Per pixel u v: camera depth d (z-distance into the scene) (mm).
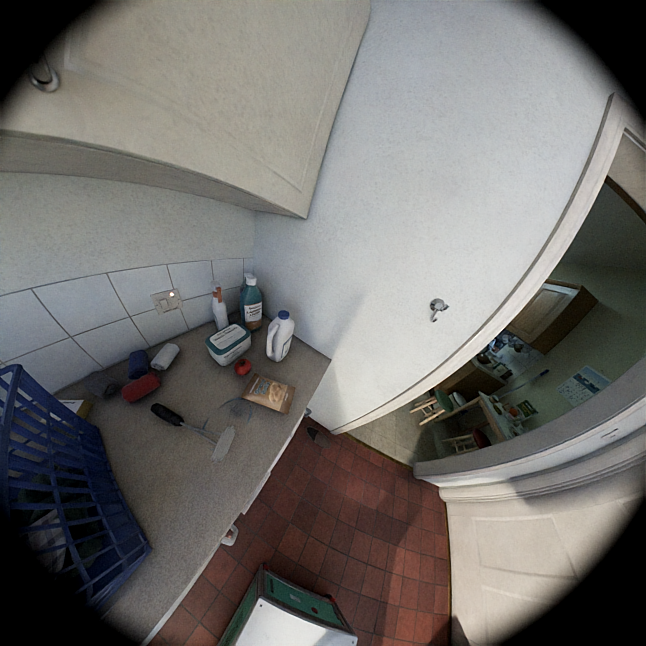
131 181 123
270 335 365
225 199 289
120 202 133
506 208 144
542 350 574
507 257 175
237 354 420
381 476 673
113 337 201
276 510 422
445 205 212
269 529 334
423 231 258
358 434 948
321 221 372
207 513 104
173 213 243
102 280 153
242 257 535
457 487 472
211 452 193
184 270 339
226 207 363
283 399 329
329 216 355
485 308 235
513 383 772
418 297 321
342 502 514
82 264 110
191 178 127
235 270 527
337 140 250
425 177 207
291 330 436
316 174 289
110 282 170
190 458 165
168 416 190
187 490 120
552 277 614
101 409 126
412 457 808
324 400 757
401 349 398
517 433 440
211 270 427
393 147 207
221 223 380
